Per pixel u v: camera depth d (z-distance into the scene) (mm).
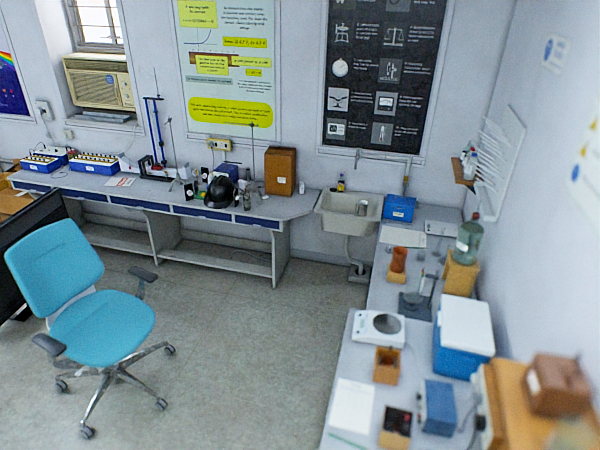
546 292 1334
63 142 3657
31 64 3319
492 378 1436
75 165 3394
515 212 1777
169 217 3573
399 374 1585
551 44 1615
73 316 2220
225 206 2936
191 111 3163
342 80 2751
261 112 3019
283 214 2878
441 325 1658
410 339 1839
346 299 3188
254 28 2722
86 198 3240
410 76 2628
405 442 1349
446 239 2639
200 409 2356
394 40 2543
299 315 3029
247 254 3676
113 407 2353
